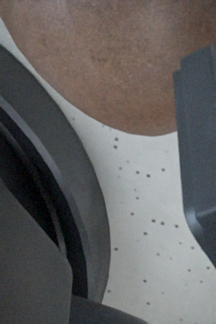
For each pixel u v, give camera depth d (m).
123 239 0.271
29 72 0.248
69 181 0.240
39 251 0.139
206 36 0.177
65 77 0.182
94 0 0.166
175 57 0.176
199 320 0.280
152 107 0.186
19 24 0.179
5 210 0.134
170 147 0.248
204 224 0.091
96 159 0.257
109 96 0.183
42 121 0.238
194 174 0.096
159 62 0.175
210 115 0.104
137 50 0.172
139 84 0.179
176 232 0.263
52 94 0.249
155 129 0.196
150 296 0.281
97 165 0.258
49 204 0.254
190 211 0.094
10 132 0.241
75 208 0.241
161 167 0.252
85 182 0.249
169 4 0.168
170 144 0.247
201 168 0.096
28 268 0.133
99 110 0.190
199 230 0.093
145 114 0.188
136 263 0.275
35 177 0.249
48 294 0.135
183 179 0.099
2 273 0.125
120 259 0.276
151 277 0.276
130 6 0.166
